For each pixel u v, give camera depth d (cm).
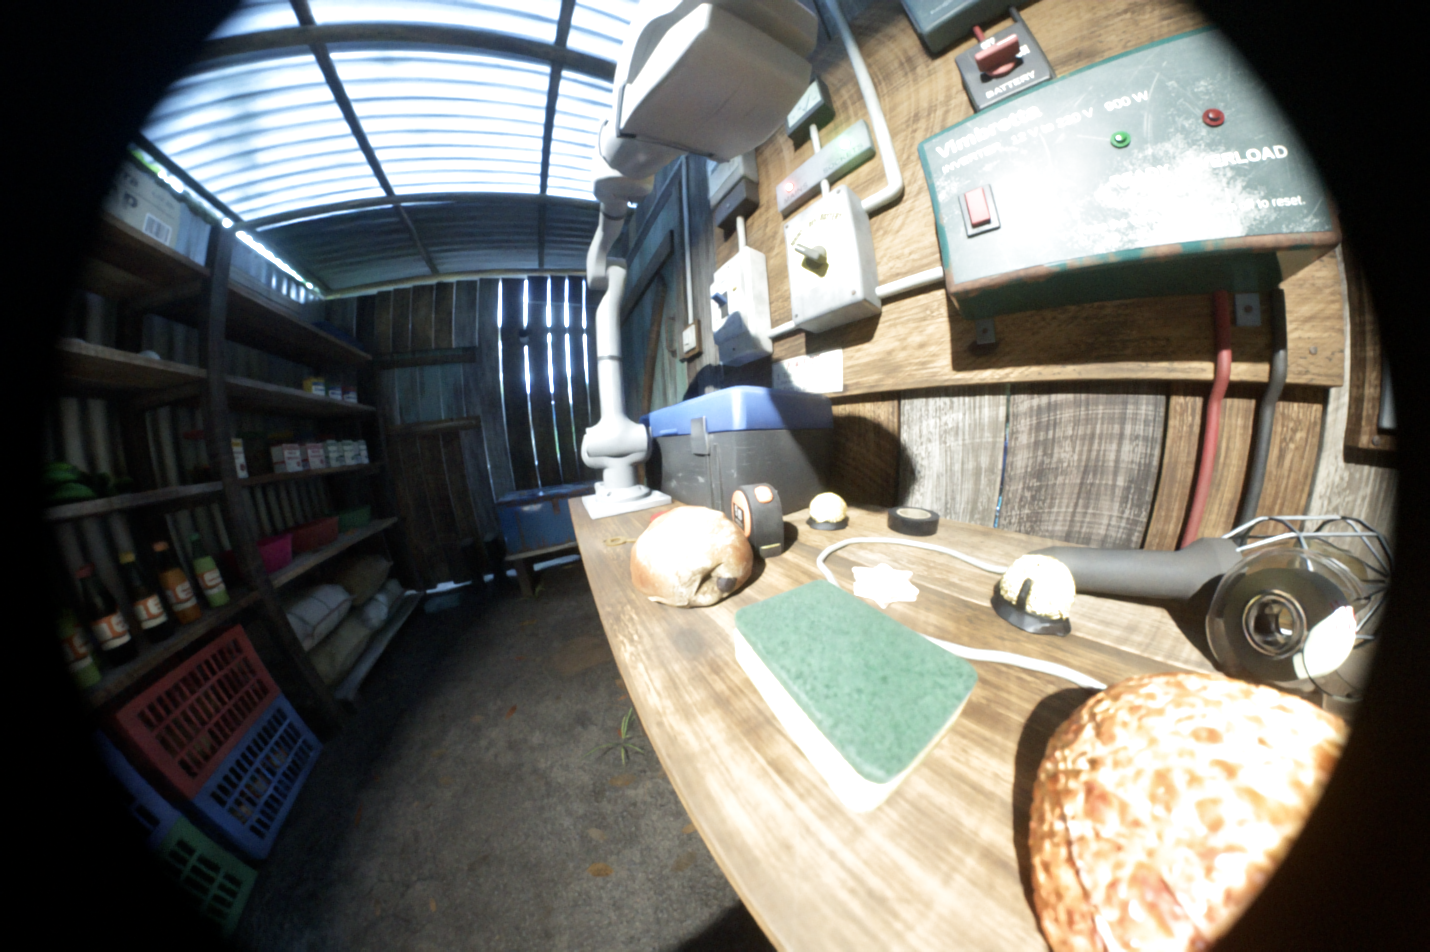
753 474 32.5
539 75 39.1
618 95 8.2
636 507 44.0
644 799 48.5
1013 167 10.5
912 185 23.6
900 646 9.1
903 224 26.8
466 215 89.7
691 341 79.0
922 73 14.4
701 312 76.8
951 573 18.5
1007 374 22.5
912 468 36.5
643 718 9.8
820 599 13.1
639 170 16.5
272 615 30.2
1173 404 9.7
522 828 35.8
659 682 11.8
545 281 155.3
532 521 144.3
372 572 86.8
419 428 123.8
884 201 26.5
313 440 77.9
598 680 89.1
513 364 155.3
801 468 37.7
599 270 40.1
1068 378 17.2
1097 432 16.6
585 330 179.0
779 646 10.2
